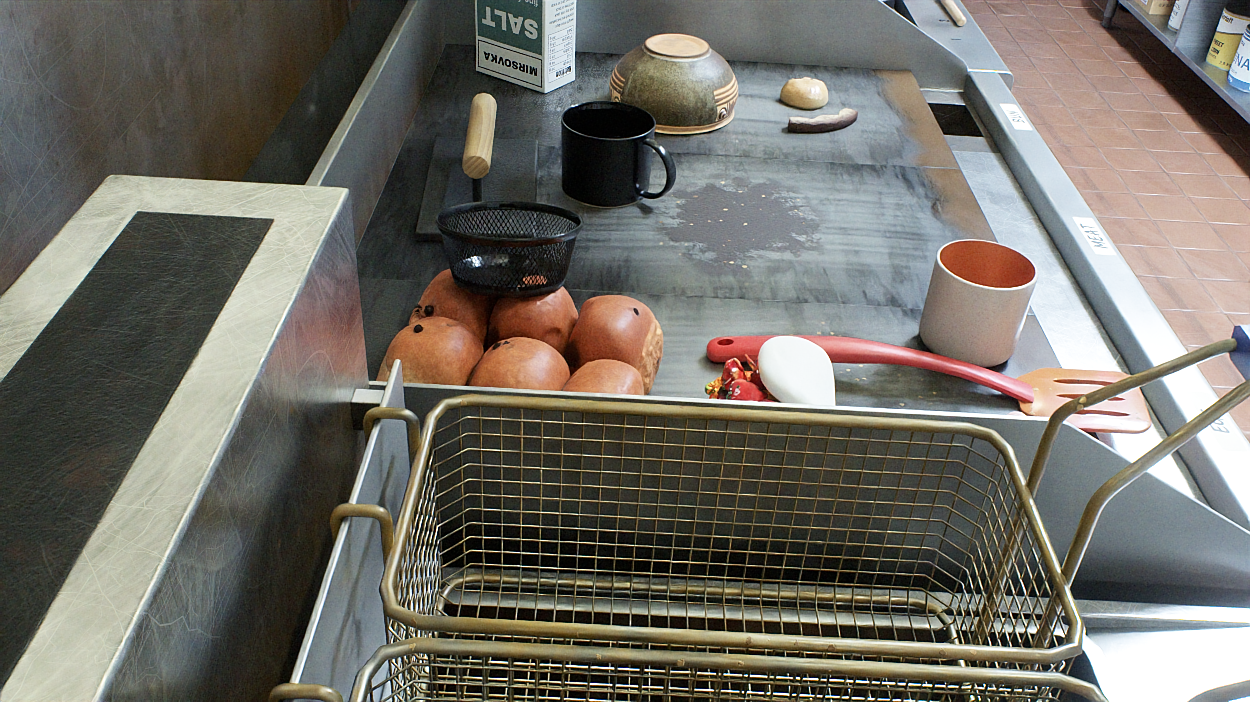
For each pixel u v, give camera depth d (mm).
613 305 836
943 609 724
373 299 957
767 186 1171
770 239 1079
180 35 769
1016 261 922
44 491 380
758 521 737
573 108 1127
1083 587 766
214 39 833
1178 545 742
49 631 333
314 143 1118
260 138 950
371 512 496
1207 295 2858
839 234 1095
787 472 712
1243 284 2914
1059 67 4167
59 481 384
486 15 1340
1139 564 753
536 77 1338
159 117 742
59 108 610
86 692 316
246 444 430
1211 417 477
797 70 1451
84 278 489
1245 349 488
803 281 1019
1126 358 977
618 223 1090
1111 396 525
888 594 730
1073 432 689
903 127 1318
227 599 418
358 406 601
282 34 995
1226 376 2563
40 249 598
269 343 458
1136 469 485
